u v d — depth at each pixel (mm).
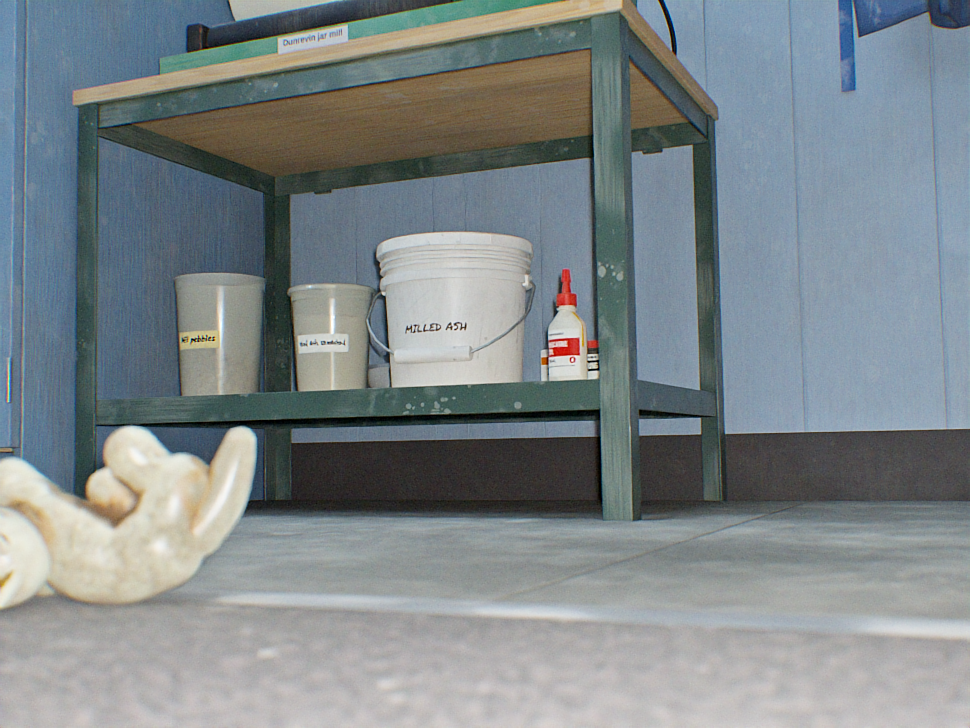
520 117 1735
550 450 1843
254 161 1970
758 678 404
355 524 1298
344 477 1993
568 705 366
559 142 1860
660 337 1791
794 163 1723
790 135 1728
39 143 1608
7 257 1560
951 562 779
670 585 675
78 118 1643
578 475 1821
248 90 1530
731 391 1741
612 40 1321
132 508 639
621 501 1284
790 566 770
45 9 1630
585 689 390
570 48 1346
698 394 1604
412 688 396
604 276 1308
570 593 645
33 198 1593
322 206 2057
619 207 1306
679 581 694
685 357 1773
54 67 1641
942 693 374
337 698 382
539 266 1880
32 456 1571
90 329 1610
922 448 1617
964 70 1634
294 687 401
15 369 1553
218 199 1978
